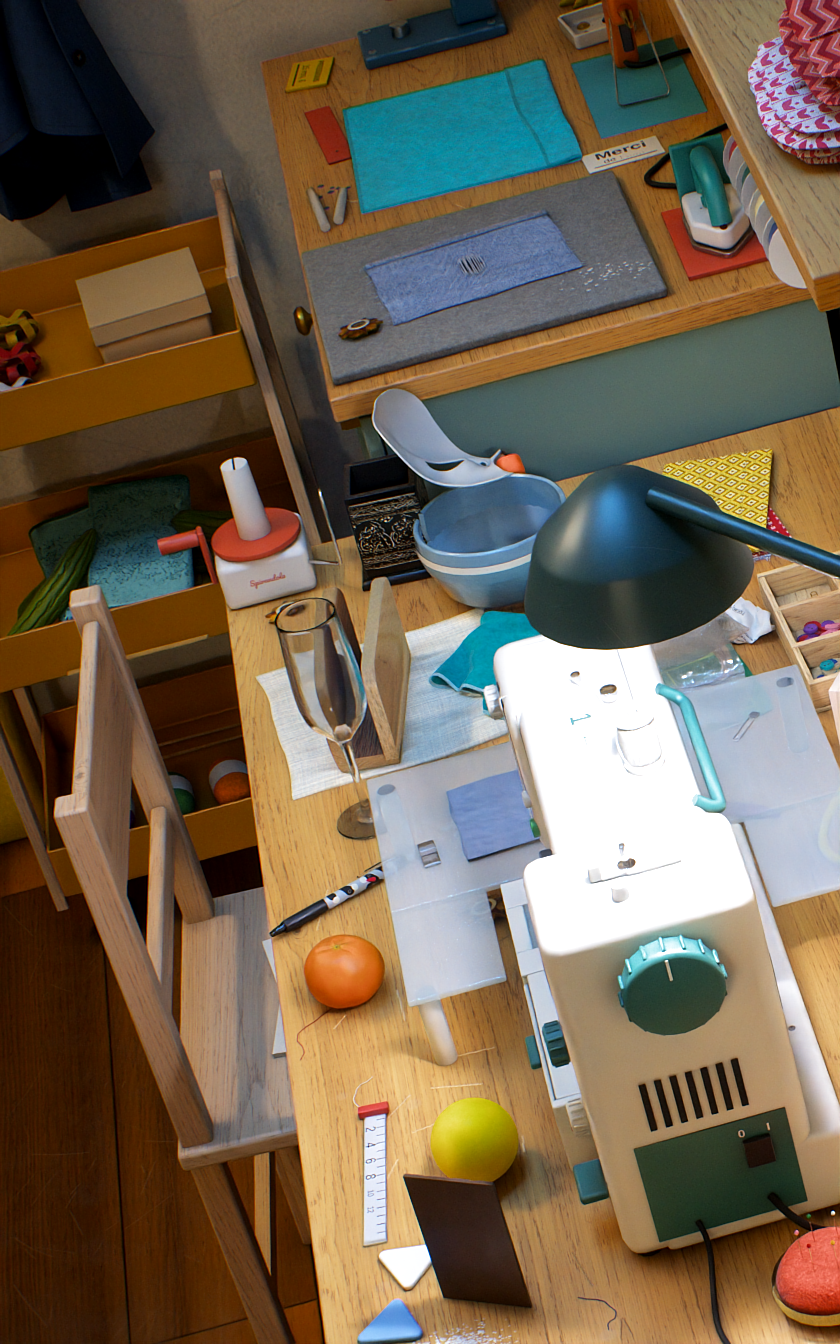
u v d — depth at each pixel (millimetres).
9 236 4098
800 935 2691
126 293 3834
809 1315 2315
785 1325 2341
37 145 3953
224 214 3867
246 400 4284
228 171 4109
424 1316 2414
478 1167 2480
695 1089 2330
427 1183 2352
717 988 2256
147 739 3259
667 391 3347
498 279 3382
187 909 3379
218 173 3931
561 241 3429
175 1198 3759
